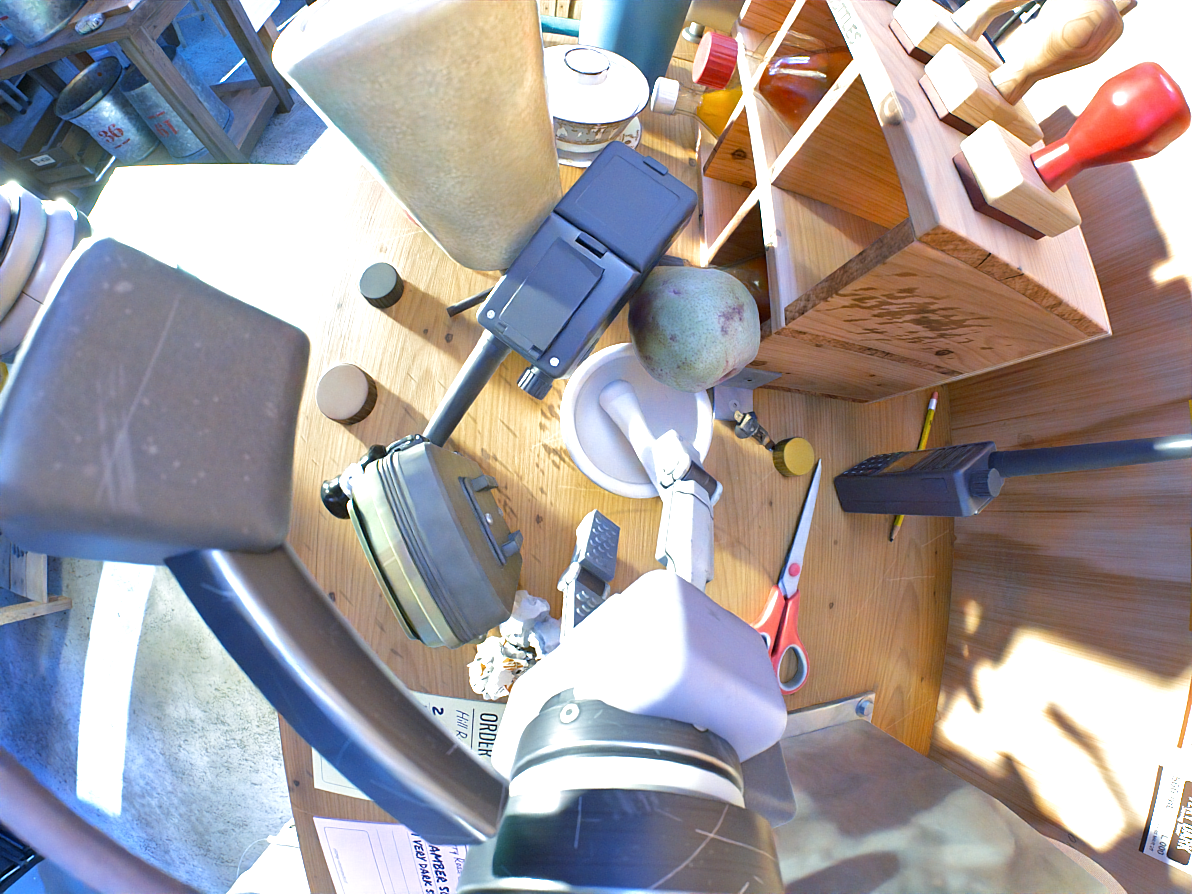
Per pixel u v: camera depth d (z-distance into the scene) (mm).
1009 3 82
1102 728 157
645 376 271
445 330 271
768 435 297
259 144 1088
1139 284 168
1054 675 209
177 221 345
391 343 262
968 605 312
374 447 229
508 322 188
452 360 269
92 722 674
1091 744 160
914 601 320
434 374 266
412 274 271
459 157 131
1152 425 164
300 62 79
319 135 1143
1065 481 233
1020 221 107
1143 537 164
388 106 100
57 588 719
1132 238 167
